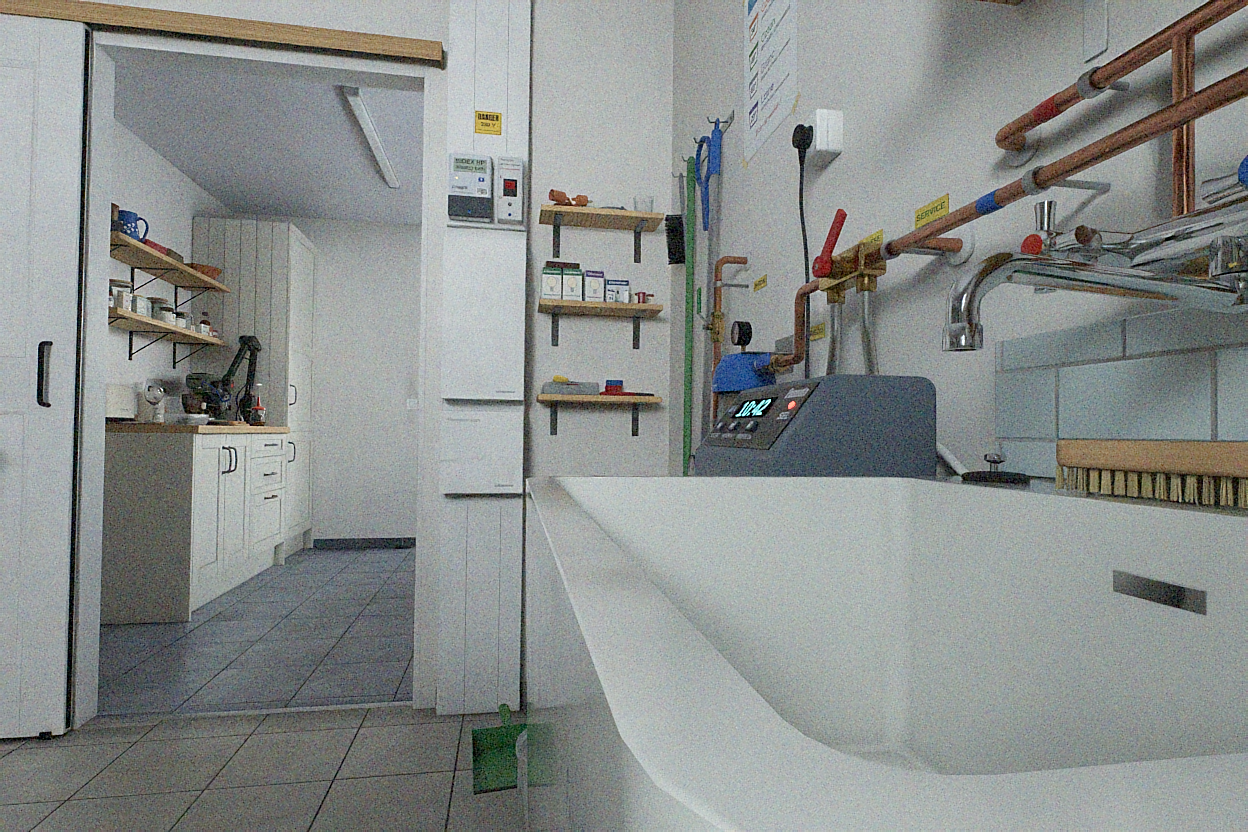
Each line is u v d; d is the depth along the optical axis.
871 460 0.770
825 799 0.078
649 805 0.085
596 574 0.200
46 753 1.807
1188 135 0.508
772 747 0.091
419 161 3.914
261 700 2.176
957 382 0.821
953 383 0.828
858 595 0.672
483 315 2.031
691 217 1.925
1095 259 0.484
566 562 0.218
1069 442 0.521
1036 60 0.705
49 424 1.905
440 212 2.163
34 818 1.508
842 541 0.671
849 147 1.093
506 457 2.031
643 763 0.088
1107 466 0.490
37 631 1.891
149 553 3.016
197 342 4.046
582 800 0.146
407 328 5.098
